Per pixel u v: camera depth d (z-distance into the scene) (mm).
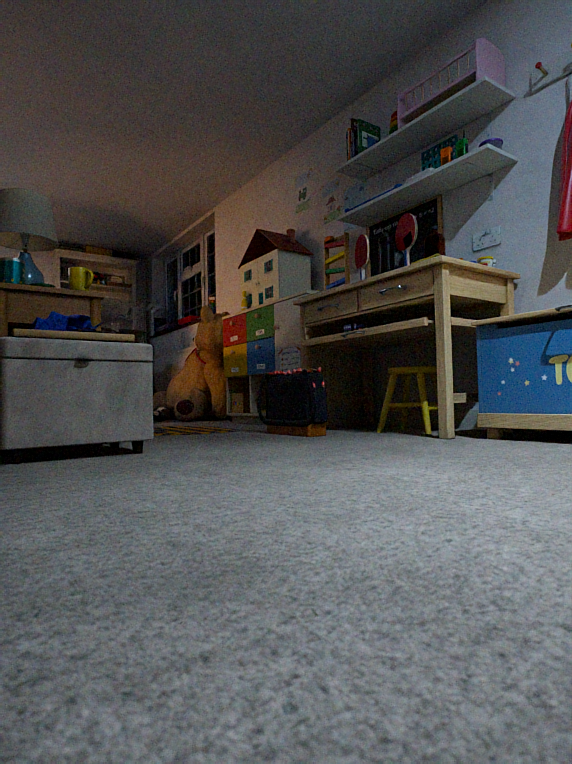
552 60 2102
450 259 1911
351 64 2787
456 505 755
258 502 810
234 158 3840
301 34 2548
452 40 2522
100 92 2987
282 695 281
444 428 1907
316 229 3461
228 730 252
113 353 1550
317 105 3170
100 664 319
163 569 497
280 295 3273
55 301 1875
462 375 2472
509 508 728
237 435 2354
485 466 1158
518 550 532
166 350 5876
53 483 1051
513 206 2248
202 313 4054
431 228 2170
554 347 1654
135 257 6405
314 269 3480
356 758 231
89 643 347
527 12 2194
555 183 2092
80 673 309
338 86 2981
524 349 1741
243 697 280
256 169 4032
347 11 2404
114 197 4519
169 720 261
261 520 689
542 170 2138
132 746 242
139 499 857
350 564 499
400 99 2531
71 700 281
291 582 454
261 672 305
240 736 248
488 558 508
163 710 270
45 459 1513
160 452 1645
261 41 2592
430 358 2637
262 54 2690
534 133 2167
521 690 281
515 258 2240
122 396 1565
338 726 254
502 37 2293
